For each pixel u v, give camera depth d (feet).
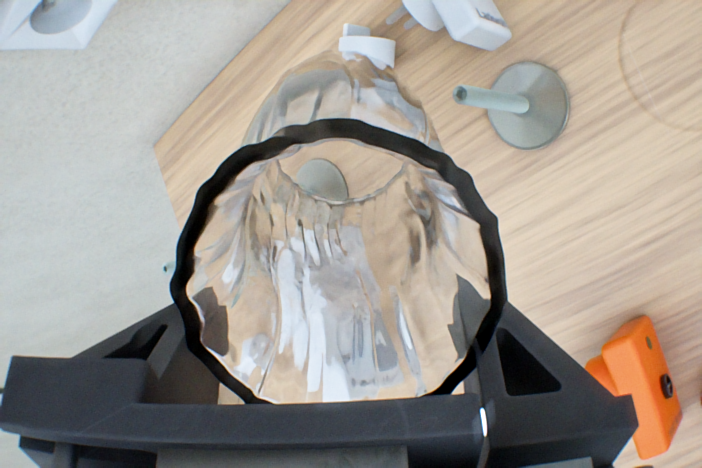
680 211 0.955
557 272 1.117
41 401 0.313
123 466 0.326
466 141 1.208
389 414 0.301
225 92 1.642
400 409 0.303
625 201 1.020
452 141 1.228
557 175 1.097
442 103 1.232
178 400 0.380
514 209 1.160
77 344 4.277
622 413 0.371
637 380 0.882
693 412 0.956
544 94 1.070
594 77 1.027
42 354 4.093
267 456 0.297
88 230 2.314
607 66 1.008
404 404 0.304
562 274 1.111
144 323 0.427
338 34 1.378
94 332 4.131
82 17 0.989
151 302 3.991
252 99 1.577
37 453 0.327
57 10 0.982
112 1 0.983
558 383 0.398
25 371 0.328
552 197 1.108
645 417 0.875
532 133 1.098
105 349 0.389
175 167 1.822
